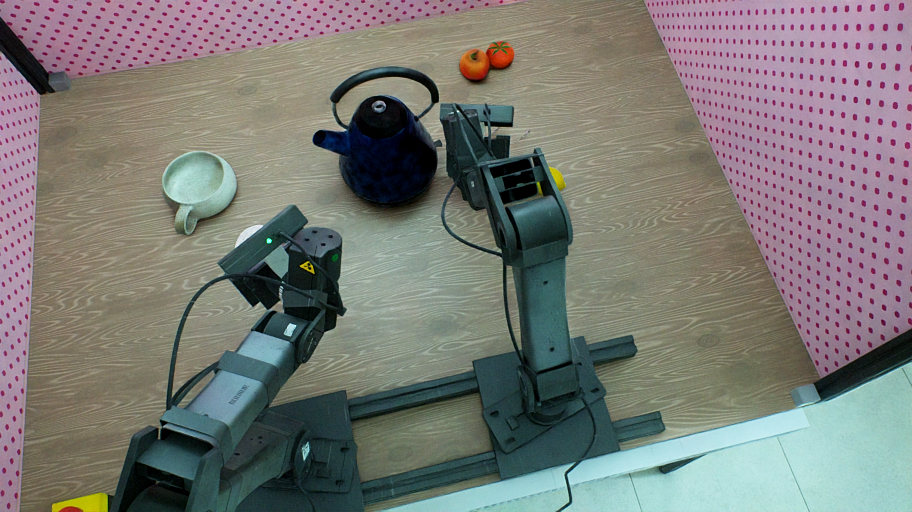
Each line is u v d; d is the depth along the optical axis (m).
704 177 1.290
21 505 1.039
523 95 1.375
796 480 1.916
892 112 0.849
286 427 0.910
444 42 1.436
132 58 1.380
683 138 1.329
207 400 0.714
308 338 0.833
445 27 1.454
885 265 0.917
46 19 1.257
